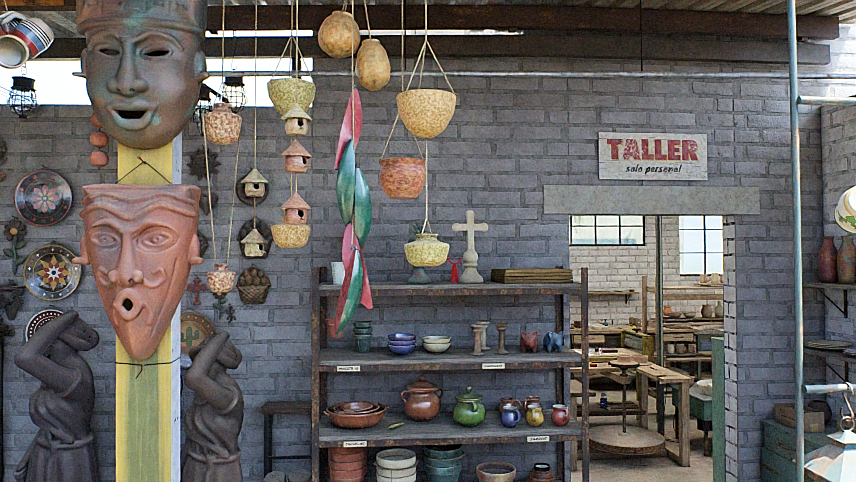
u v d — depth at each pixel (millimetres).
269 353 3397
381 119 3478
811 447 3160
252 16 3255
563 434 3056
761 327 3622
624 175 3567
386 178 1899
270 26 3261
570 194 3544
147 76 1738
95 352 3320
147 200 1764
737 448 3601
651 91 3607
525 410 3337
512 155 3533
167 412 1847
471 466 3467
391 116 3483
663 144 3590
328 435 2980
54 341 2984
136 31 1744
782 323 3634
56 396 2931
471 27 3363
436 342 3142
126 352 1842
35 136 3326
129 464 1834
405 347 3078
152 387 1845
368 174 3465
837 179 3548
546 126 3554
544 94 3557
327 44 1902
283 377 3397
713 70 3641
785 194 3658
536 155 3544
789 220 3656
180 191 1792
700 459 5630
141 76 1735
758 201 3634
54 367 2821
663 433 6286
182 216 1792
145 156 1861
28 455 3096
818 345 3383
